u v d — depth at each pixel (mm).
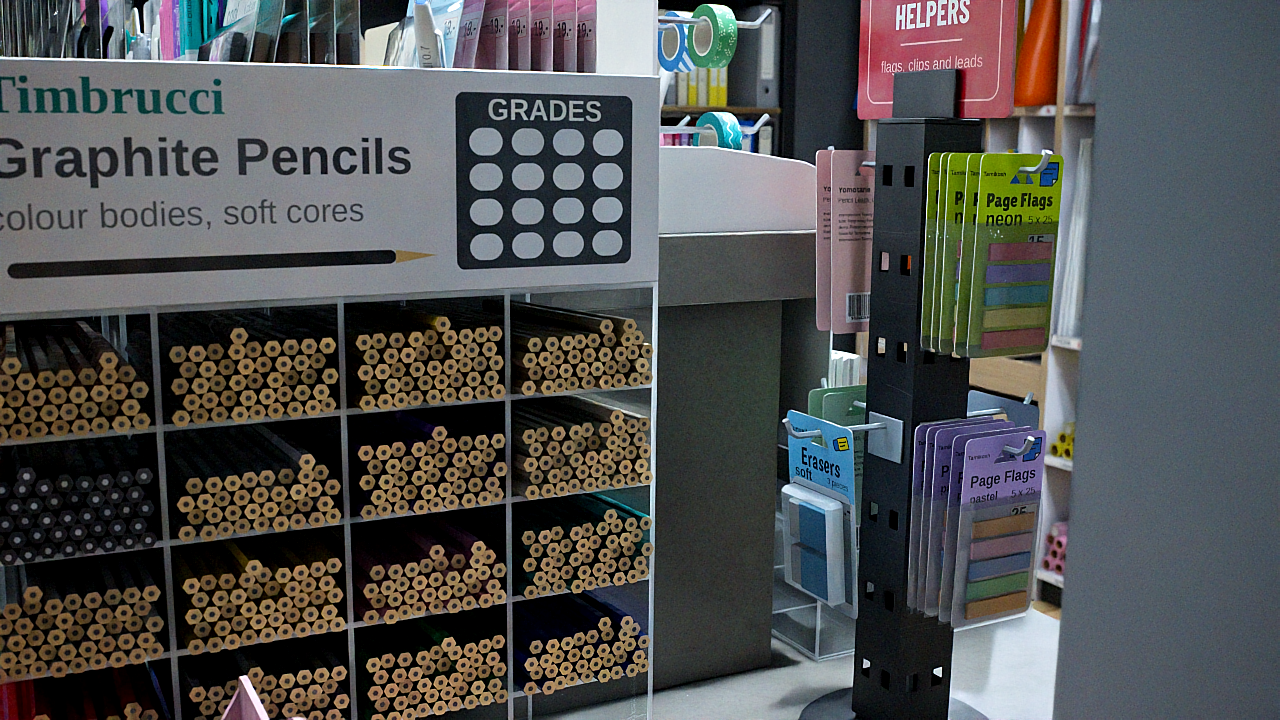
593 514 664
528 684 649
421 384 597
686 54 934
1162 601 371
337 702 598
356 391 597
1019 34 3873
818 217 868
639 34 861
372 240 582
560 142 618
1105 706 393
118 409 552
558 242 626
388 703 615
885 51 832
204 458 612
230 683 579
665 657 945
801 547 820
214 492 560
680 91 4179
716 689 949
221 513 563
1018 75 3769
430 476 607
